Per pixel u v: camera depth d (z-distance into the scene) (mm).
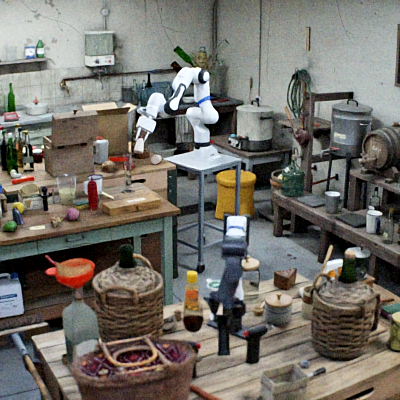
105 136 4594
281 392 1886
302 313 2441
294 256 5078
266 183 6833
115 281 2091
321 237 4898
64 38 6374
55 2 6202
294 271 2704
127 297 2054
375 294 2072
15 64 6201
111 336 2119
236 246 1975
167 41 6960
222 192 5736
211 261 4983
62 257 4201
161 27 6872
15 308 3626
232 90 7129
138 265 2140
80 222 3563
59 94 6526
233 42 6944
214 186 6765
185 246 5257
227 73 7161
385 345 2237
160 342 1838
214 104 6774
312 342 2224
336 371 2089
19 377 3422
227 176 5759
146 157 4602
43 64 6351
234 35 6903
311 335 2321
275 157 6274
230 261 1912
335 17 5417
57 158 4127
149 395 1701
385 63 4988
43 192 3693
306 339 2294
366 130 4955
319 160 5429
